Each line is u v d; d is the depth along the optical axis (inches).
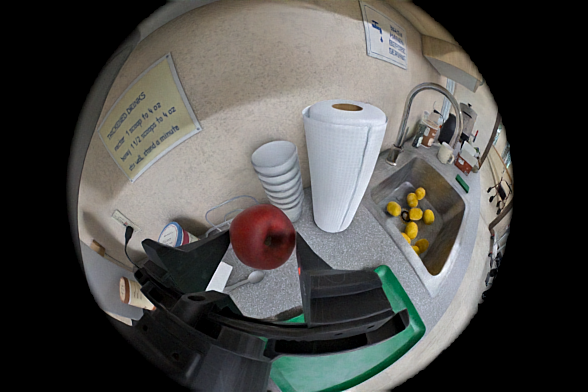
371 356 3.01
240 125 8.53
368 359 2.86
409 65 7.71
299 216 13.58
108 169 3.55
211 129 7.71
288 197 9.64
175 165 7.88
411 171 19.39
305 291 2.07
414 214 15.03
